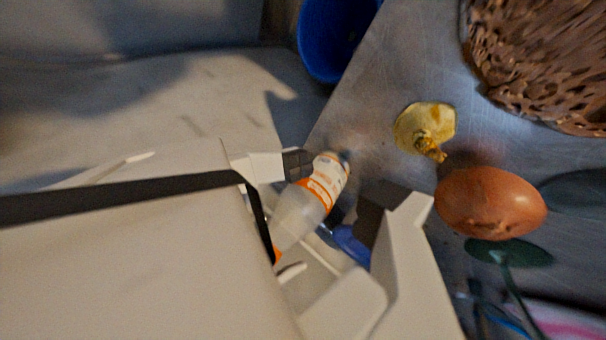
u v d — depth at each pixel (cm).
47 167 18.6
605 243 9.8
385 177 20.5
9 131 19.4
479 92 9.7
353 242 20.4
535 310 15.1
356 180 24.5
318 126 22.6
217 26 54.5
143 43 40.0
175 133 30.7
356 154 21.3
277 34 81.8
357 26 66.5
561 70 6.4
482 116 10.3
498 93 8.2
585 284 12.0
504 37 7.0
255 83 52.5
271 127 42.4
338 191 20.3
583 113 6.8
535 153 9.2
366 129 18.0
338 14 56.6
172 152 6.4
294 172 7.6
